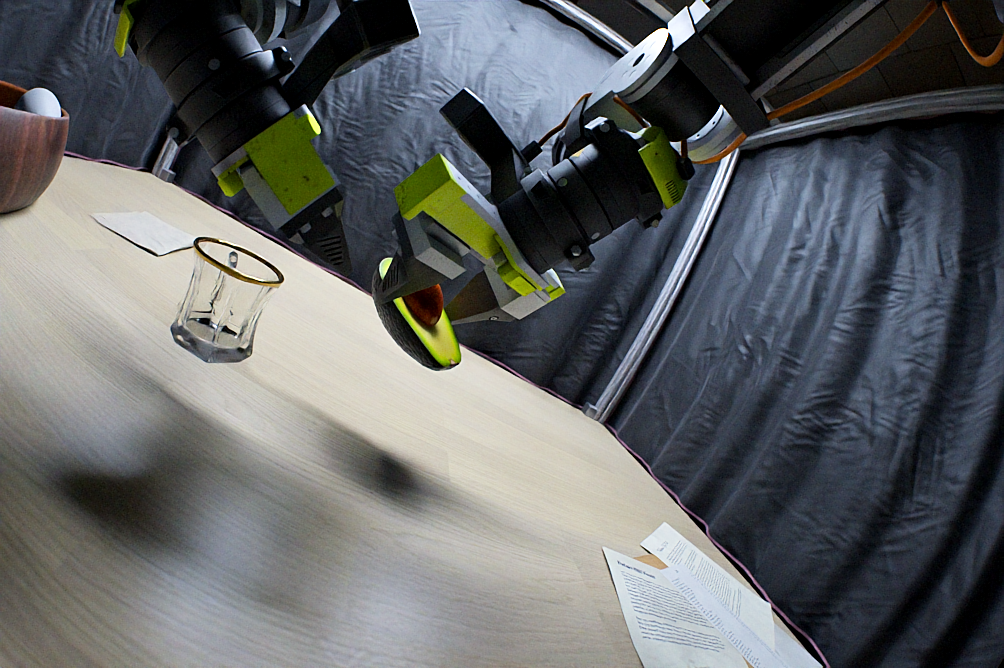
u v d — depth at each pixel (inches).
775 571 12.99
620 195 8.04
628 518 15.72
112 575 3.18
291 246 32.24
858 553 8.96
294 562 5.74
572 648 6.53
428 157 31.80
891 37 16.84
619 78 7.81
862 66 3.33
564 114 31.38
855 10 2.89
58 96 13.11
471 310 11.99
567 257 8.71
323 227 8.09
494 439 17.17
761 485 16.68
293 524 6.61
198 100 5.40
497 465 14.64
